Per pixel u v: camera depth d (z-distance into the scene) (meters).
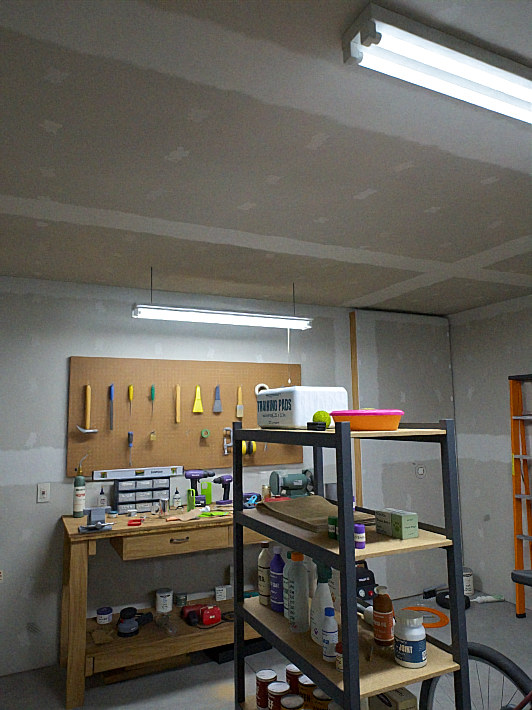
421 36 1.211
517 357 4.098
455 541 1.434
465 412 4.557
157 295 3.699
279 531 1.603
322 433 1.396
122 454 3.439
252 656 3.214
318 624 1.528
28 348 3.290
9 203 2.191
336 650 1.383
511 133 1.704
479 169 1.952
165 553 2.943
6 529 3.118
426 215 2.394
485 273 3.396
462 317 4.631
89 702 2.719
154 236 2.614
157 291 3.703
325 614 1.449
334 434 1.342
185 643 2.947
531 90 1.392
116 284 3.529
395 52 1.260
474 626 3.617
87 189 2.070
